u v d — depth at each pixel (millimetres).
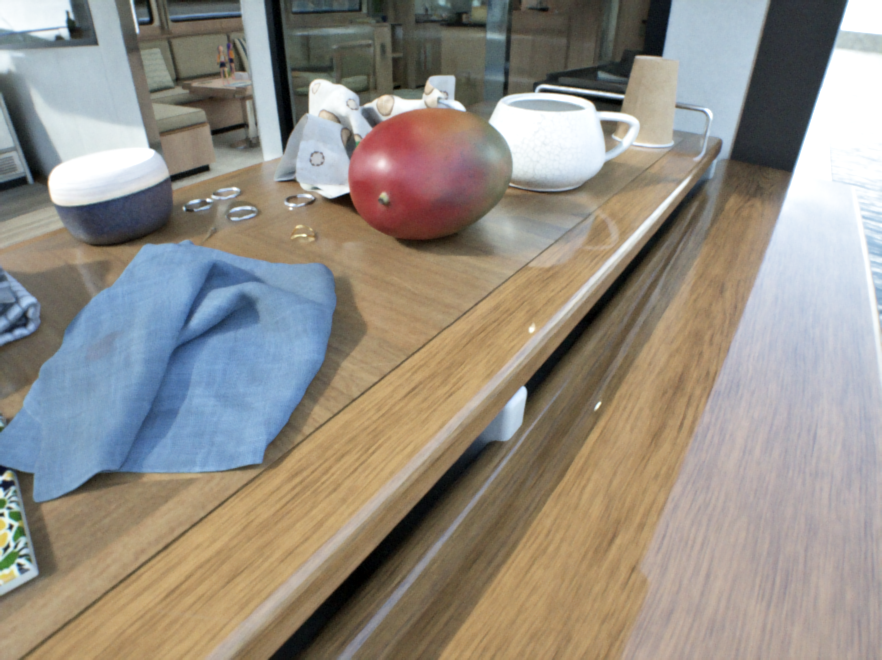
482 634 204
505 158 369
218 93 3705
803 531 240
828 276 484
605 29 10621
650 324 407
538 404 328
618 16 8698
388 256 374
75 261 373
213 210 460
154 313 260
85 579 159
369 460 212
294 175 546
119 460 198
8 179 3299
